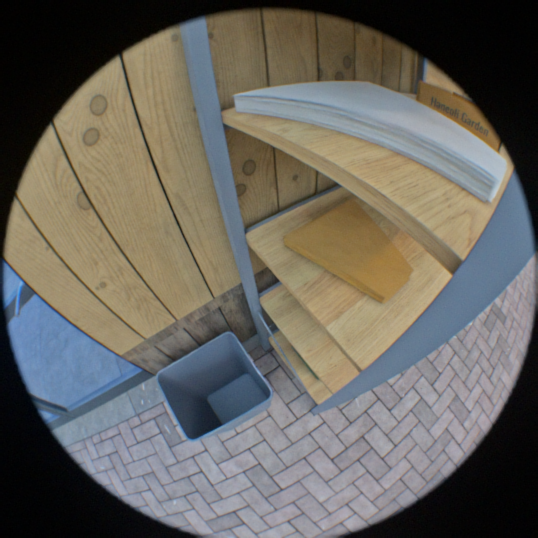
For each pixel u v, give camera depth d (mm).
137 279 578
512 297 1322
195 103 342
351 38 361
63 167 276
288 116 311
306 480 911
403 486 771
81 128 253
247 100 329
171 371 855
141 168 396
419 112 277
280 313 885
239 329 1109
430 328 169
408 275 501
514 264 77
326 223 608
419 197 189
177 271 650
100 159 323
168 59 257
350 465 934
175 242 580
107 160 335
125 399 1202
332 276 552
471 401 972
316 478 912
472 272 110
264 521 757
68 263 405
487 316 1292
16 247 273
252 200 637
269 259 594
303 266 575
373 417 1078
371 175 210
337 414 1120
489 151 214
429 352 180
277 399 1204
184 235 606
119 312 605
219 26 242
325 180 745
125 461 943
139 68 240
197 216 568
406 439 958
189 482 909
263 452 1030
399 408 1080
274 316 880
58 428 980
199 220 580
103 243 446
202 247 648
